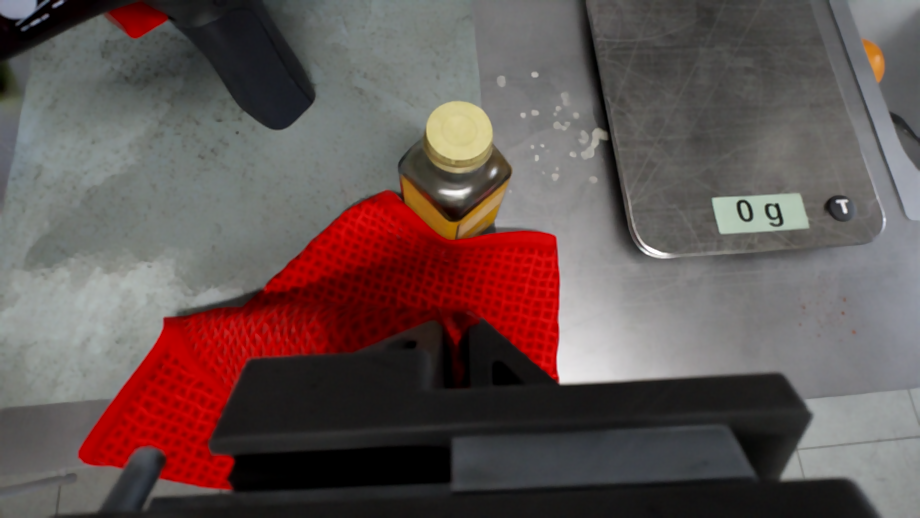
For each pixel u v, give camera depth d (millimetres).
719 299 312
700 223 306
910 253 330
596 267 312
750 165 320
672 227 304
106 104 320
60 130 313
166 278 291
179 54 334
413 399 75
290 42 343
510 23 362
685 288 312
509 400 74
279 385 79
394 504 61
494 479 66
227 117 323
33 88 320
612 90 330
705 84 336
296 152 319
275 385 79
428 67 345
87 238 294
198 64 333
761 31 353
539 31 362
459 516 60
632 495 61
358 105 332
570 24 366
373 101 334
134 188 305
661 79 335
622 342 300
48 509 1029
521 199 322
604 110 346
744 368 300
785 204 314
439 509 61
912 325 315
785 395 72
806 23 358
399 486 72
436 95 339
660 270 315
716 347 303
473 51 351
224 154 316
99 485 1048
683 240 302
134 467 73
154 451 76
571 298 305
